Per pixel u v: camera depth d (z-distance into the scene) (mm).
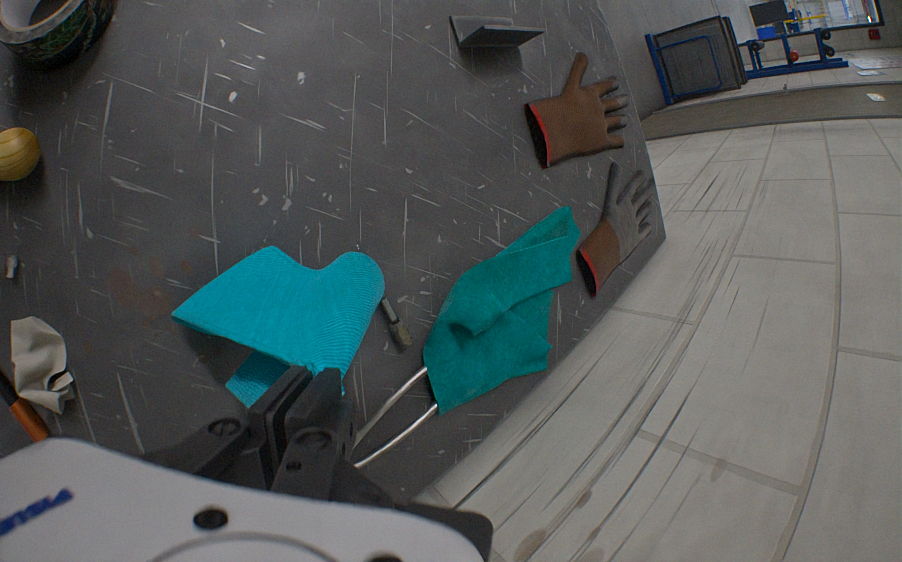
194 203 231
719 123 1338
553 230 436
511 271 405
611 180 519
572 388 441
